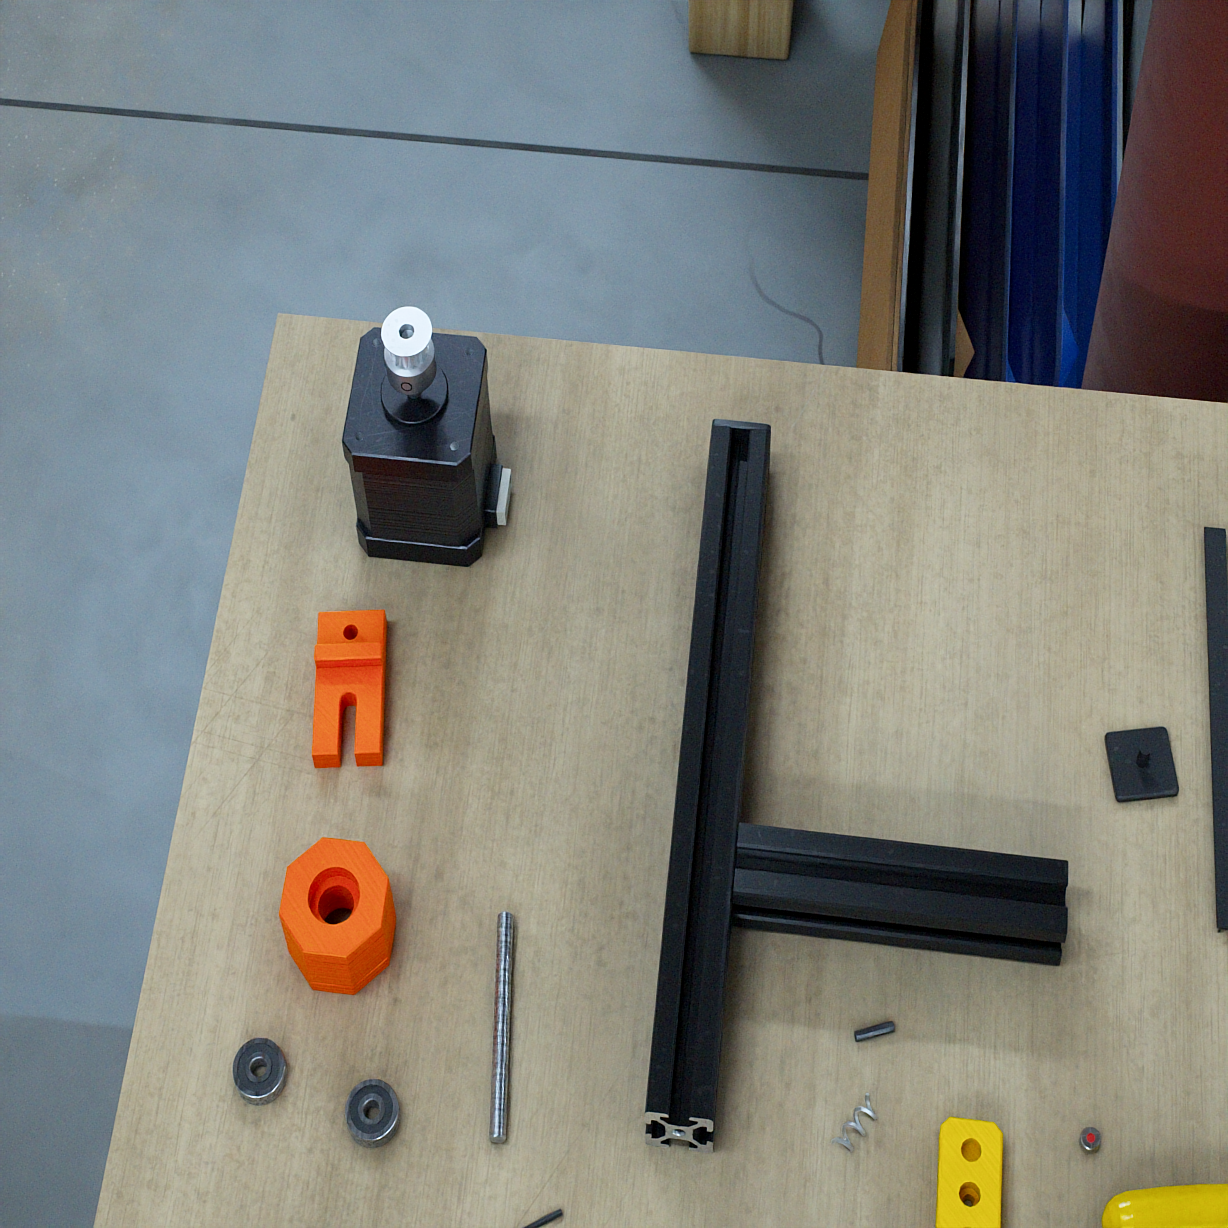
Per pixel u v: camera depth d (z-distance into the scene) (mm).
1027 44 1738
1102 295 956
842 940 724
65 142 2067
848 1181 690
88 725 1803
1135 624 770
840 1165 692
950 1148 685
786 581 783
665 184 2018
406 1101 707
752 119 2047
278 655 778
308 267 1994
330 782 756
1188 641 767
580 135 2047
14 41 2123
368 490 767
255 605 787
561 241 1995
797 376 820
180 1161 701
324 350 834
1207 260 877
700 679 744
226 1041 718
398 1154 699
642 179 2022
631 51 2088
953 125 1671
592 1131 700
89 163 2055
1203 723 753
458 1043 714
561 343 831
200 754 763
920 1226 683
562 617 780
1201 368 917
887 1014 713
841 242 1982
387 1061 713
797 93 2058
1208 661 760
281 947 731
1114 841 736
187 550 1871
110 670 1824
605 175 2025
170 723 1801
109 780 1781
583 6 2114
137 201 2034
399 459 753
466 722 764
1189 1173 687
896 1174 690
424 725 764
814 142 2032
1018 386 814
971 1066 704
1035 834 738
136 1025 721
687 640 774
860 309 1762
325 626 774
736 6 2035
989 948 715
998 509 792
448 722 764
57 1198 1635
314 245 2004
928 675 765
